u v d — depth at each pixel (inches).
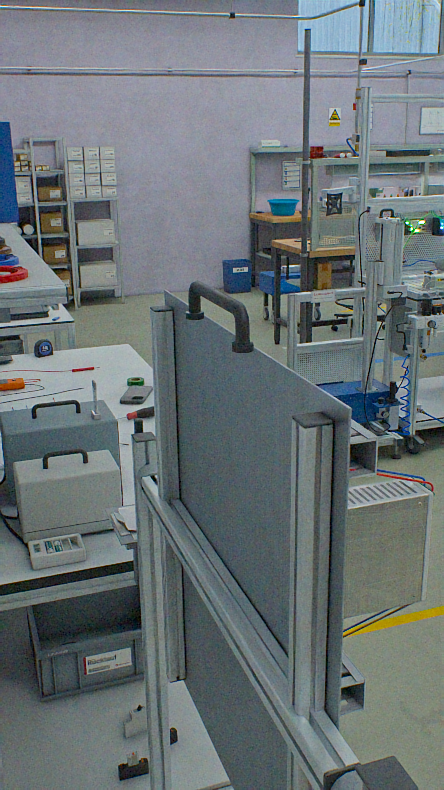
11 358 123.16
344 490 28.25
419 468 169.32
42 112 326.61
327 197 165.93
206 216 362.40
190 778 78.17
